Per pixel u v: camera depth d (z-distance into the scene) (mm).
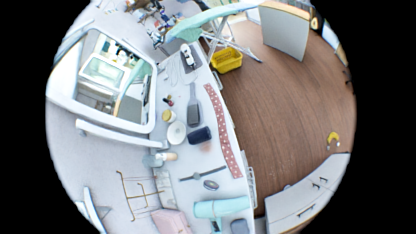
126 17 557
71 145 120
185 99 530
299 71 868
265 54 1199
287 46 891
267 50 1199
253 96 1127
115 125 276
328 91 525
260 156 886
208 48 1779
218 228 196
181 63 663
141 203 299
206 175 359
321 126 553
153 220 268
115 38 326
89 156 196
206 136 364
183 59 667
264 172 799
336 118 377
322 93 603
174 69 664
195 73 564
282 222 149
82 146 178
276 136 869
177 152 451
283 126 858
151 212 284
